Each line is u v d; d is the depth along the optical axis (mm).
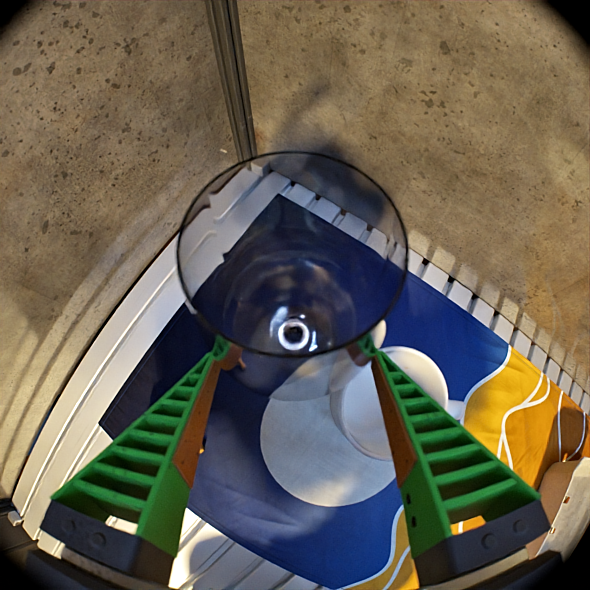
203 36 176
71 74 112
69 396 264
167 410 100
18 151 113
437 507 53
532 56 77
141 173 231
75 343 263
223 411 262
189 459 86
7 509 178
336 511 225
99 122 159
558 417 234
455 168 191
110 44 119
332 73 184
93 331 284
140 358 281
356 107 203
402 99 170
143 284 309
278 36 173
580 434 219
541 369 260
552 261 178
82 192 184
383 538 209
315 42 164
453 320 286
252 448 250
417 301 295
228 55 196
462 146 170
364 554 203
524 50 78
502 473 58
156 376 274
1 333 160
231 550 209
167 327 291
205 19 162
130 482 66
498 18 72
